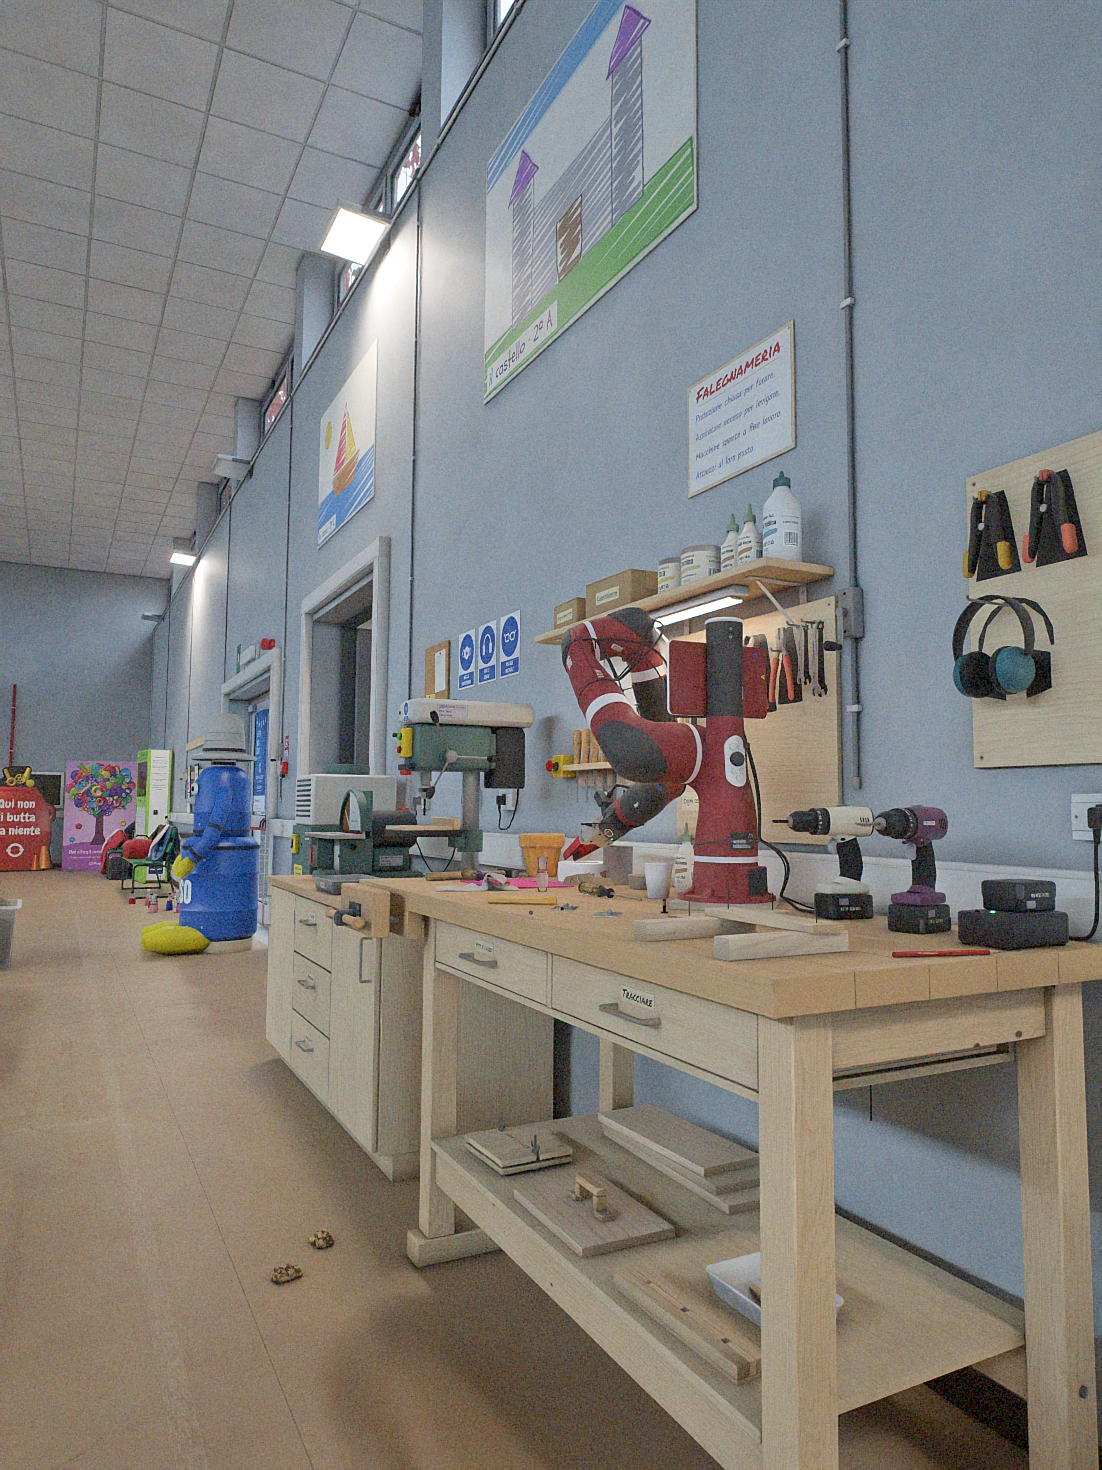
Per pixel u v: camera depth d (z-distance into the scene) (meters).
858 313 2.149
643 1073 2.784
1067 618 1.653
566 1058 3.195
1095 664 1.605
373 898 2.372
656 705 2.386
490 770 3.271
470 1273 2.288
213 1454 1.643
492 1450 1.658
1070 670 1.644
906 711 1.979
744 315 2.515
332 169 6.473
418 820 4.586
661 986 1.505
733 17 2.614
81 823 16.305
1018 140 1.800
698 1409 1.393
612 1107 2.590
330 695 6.702
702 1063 1.404
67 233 7.217
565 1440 1.685
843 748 2.132
